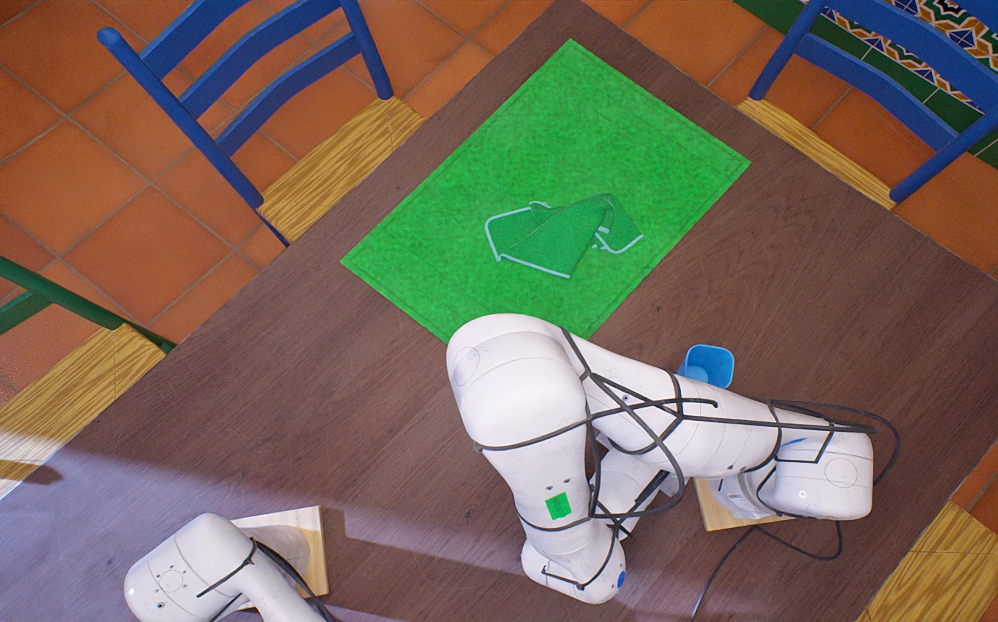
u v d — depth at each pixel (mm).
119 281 1947
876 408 1131
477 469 1099
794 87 2119
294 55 2123
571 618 1049
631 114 1248
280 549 925
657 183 1217
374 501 1086
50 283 1267
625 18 2169
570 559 710
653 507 1089
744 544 1078
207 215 1997
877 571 1072
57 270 1952
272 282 1169
